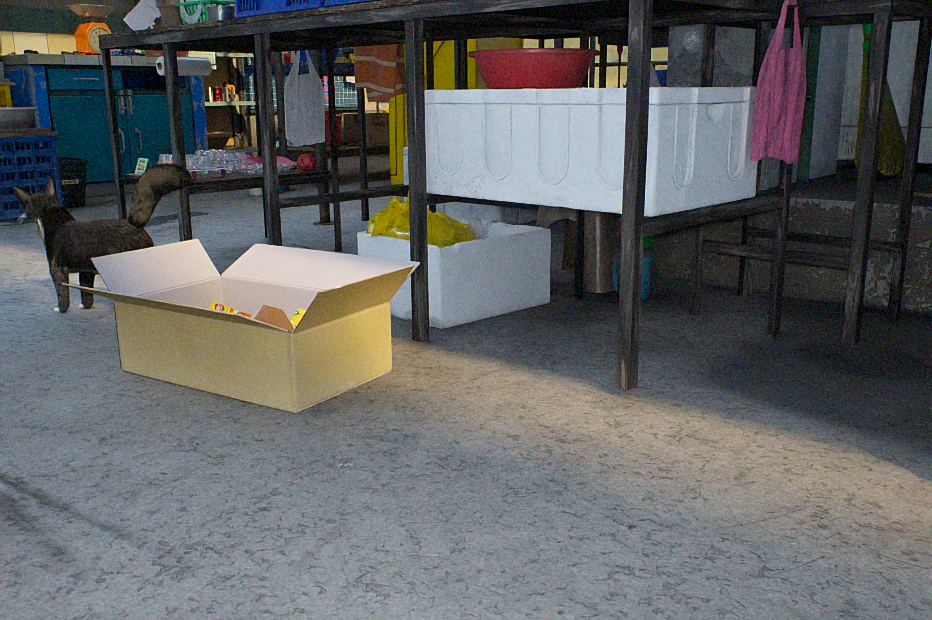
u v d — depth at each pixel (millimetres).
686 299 2484
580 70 2039
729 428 1536
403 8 1916
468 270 2218
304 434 1526
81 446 1482
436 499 1278
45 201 2341
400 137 5297
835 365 1880
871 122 1916
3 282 2790
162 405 1674
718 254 2628
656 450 1445
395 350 2018
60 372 1879
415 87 1941
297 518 1225
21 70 4785
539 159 1796
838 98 2871
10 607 1018
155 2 2977
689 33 2573
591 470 1371
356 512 1241
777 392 1716
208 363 1725
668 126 1615
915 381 1773
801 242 2459
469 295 2235
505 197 1872
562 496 1284
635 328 1651
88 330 2212
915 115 2127
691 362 1910
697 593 1034
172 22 2838
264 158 2415
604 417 1593
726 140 1778
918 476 1340
